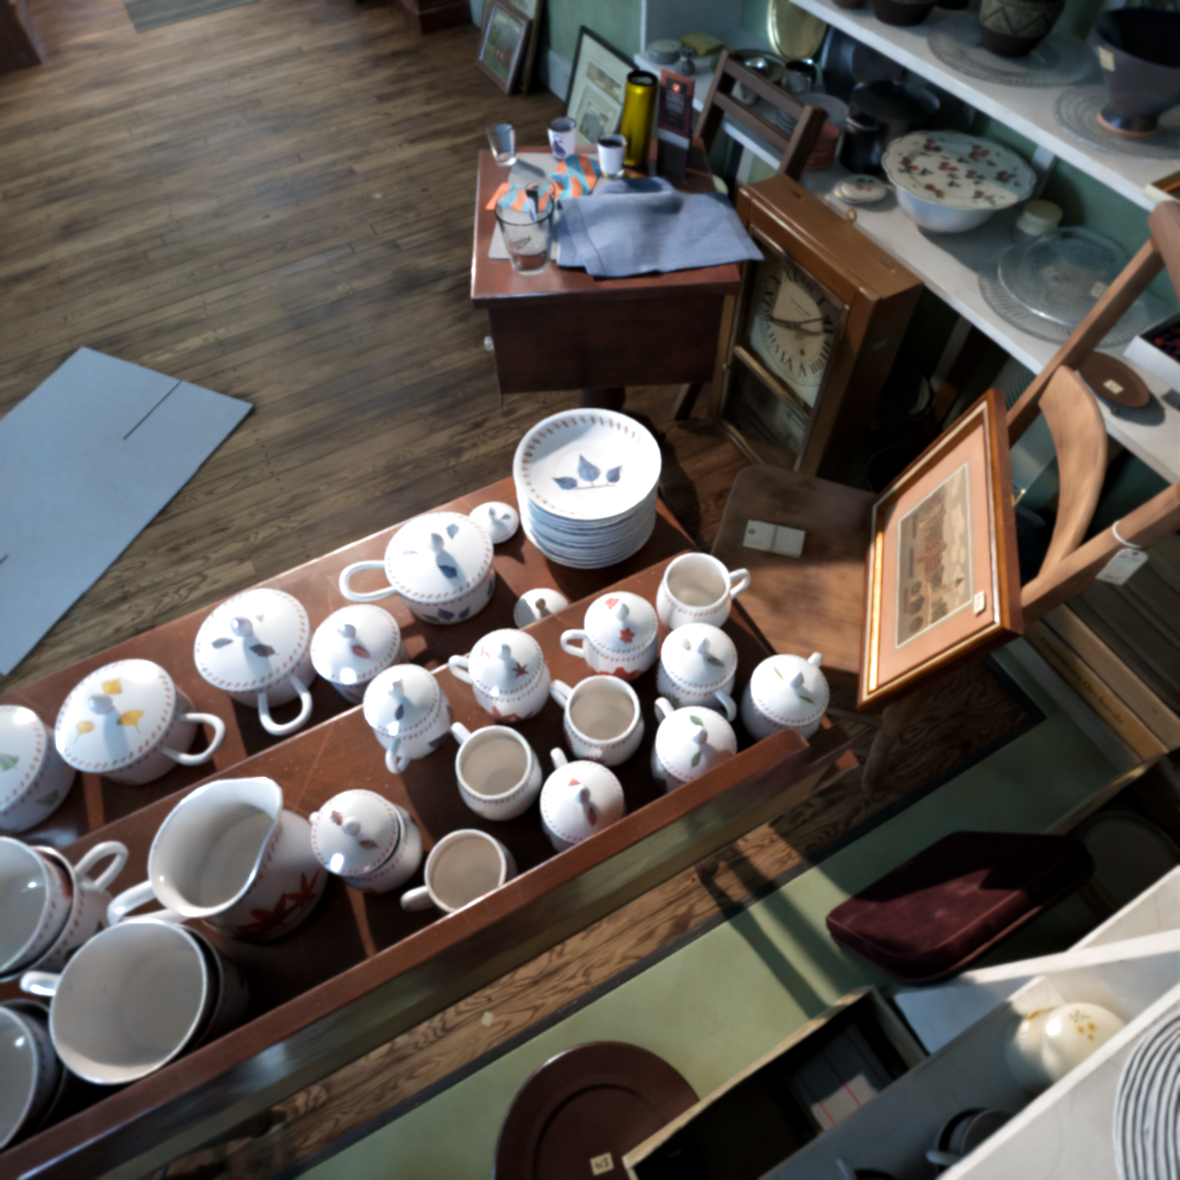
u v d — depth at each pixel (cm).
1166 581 115.5
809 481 123.7
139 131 283.5
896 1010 111.5
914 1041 106.9
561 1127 109.7
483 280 108.7
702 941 124.4
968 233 135.3
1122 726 132.3
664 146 120.5
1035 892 98.1
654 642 57.1
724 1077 113.8
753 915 126.3
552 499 70.9
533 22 268.3
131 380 204.2
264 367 206.6
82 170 269.3
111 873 50.1
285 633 67.4
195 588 167.7
